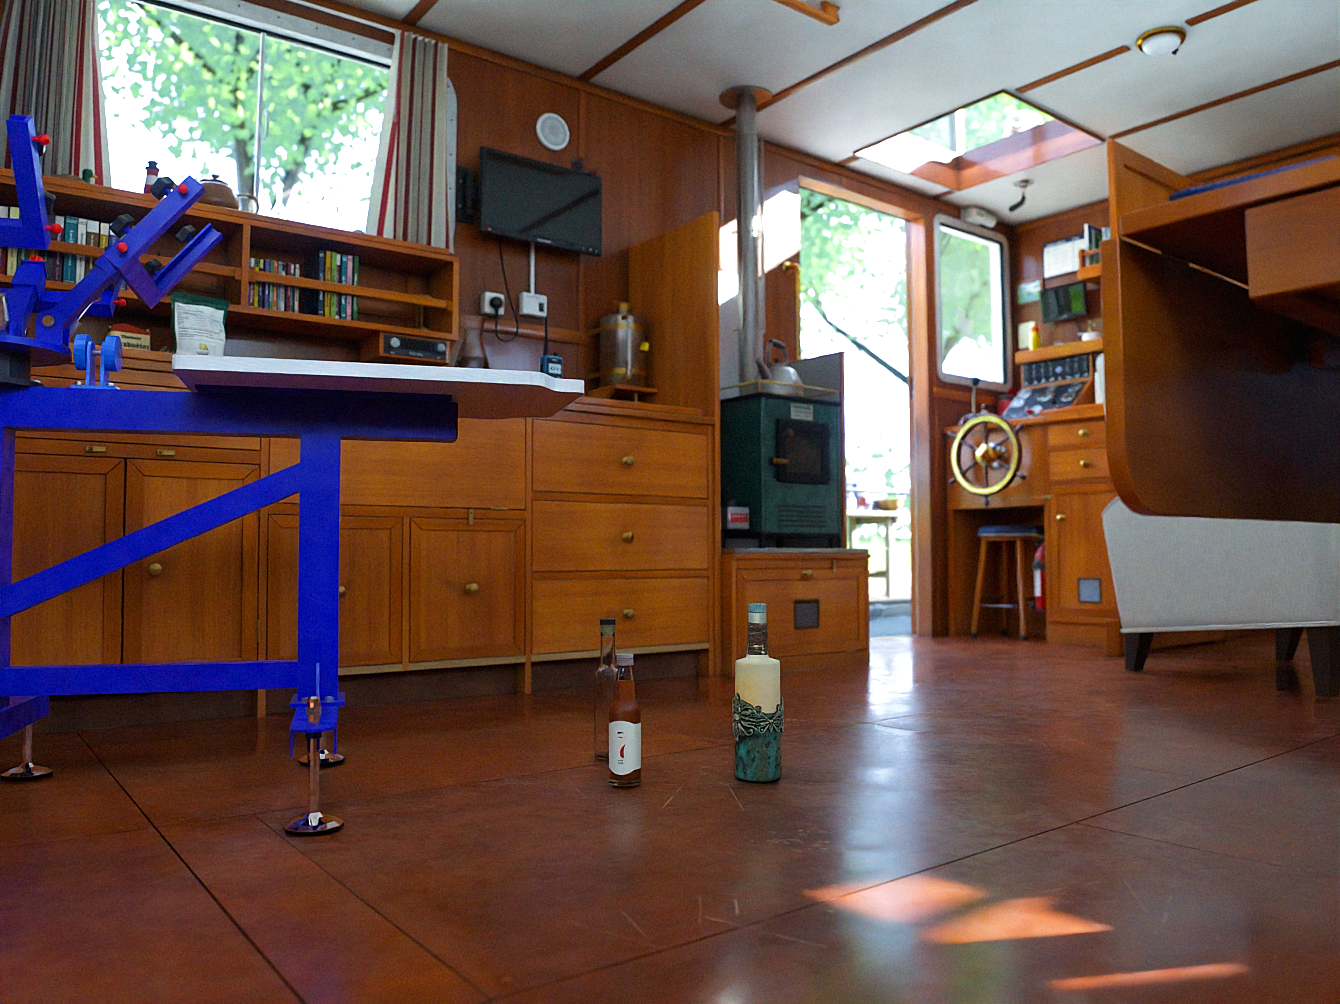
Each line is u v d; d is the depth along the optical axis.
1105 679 2.917
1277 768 1.676
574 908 1.046
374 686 2.492
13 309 1.550
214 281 2.675
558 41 3.170
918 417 4.553
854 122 3.783
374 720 2.248
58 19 2.401
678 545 3.030
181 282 2.623
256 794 1.538
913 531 4.578
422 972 0.879
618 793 1.560
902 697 2.594
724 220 3.808
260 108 2.802
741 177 3.506
